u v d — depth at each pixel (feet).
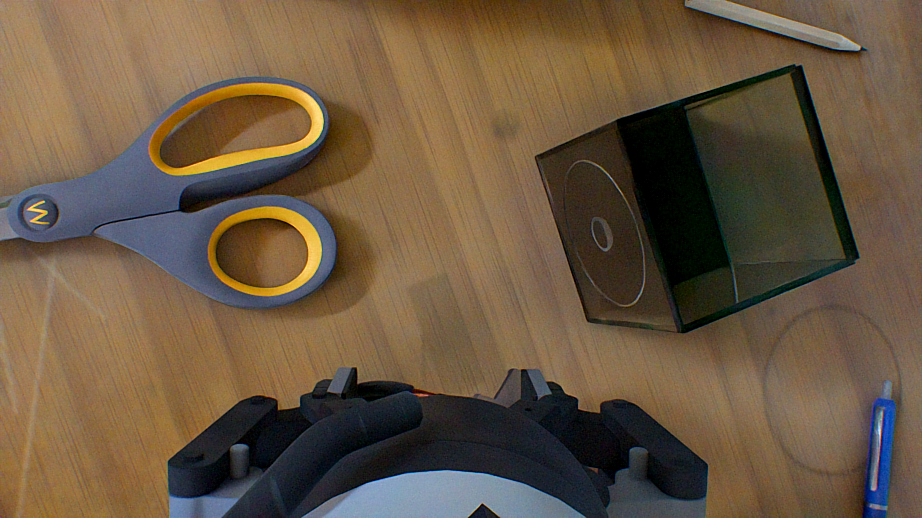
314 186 1.009
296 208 0.965
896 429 1.242
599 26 1.130
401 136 1.043
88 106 0.940
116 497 0.929
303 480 0.380
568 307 1.098
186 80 0.972
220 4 0.987
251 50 0.995
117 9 0.954
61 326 0.921
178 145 0.966
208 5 0.983
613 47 1.135
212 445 0.667
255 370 0.979
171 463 0.626
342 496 0.403
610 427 0.771
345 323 1.012
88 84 0.941
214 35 0.983
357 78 1.031
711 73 1.178
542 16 1.107
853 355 1.226
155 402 0.946
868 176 1.249
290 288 0.959
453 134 1.063
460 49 1.071
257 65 0.996
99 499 0.924
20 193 0.874
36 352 0.913
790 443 1.187
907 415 1.249
